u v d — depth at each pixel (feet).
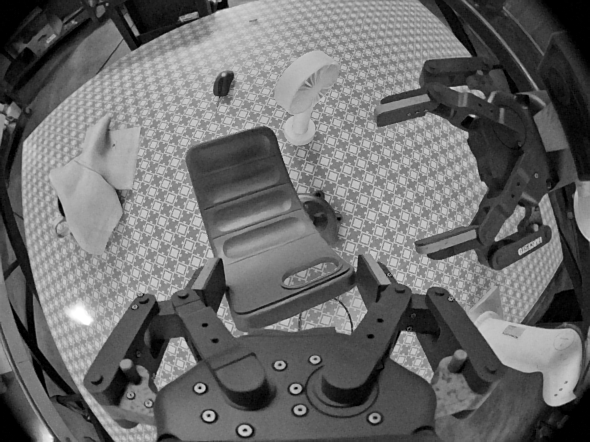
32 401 0.946
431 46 1.877
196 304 0.315
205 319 0.263
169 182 1.557
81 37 4.513
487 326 1.375
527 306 1.585
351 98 1.706
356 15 1.865
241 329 0.410
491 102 0.371
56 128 1.563
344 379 0.175
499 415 3.696
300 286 0.442
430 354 0.282
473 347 0.205
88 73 4.305
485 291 1.579
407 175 1.650
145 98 1.631
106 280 1.445
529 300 1.593
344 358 0.198
